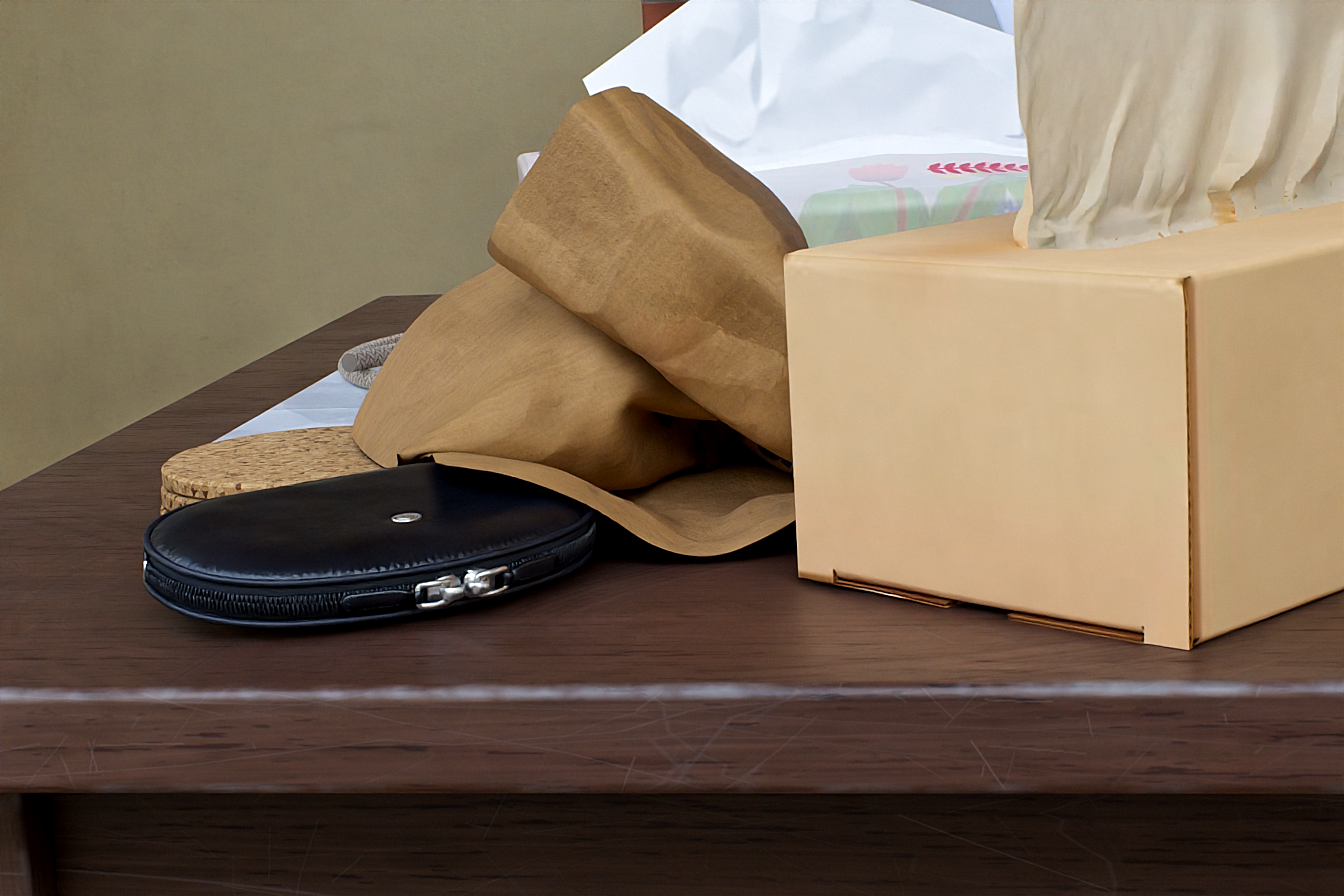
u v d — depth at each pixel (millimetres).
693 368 825
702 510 857
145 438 1048
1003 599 713
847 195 942
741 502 866
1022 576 707
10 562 846
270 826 756
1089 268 680
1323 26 814
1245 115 794
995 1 1161
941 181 959
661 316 817
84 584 811
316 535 747
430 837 748
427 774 683
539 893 746
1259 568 692
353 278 3363
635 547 819
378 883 754
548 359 845
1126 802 714
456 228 3329
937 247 736
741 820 733
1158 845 715
